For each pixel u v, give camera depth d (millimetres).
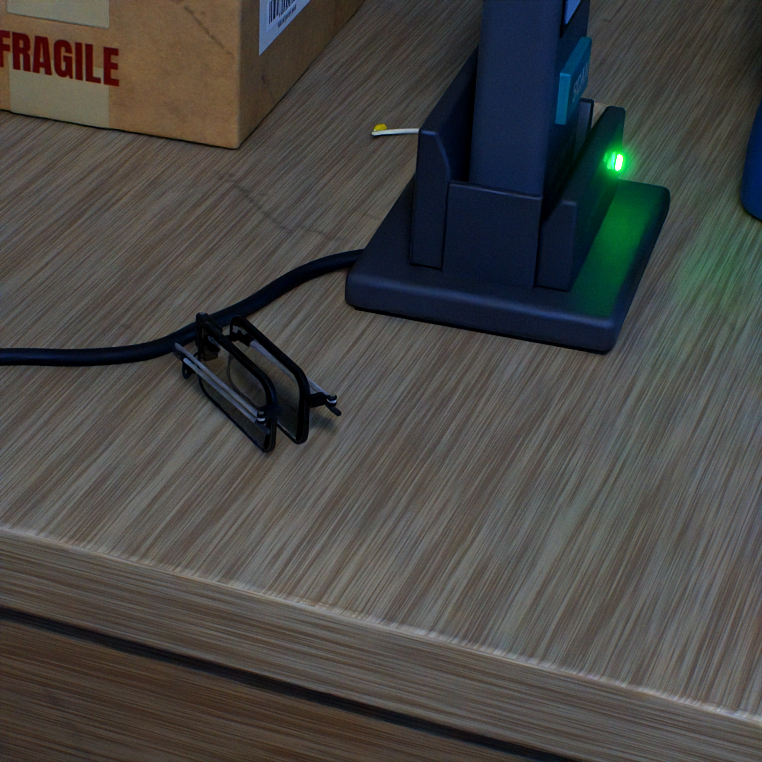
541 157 802
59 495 705
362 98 998
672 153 964
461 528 702
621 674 641
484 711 658
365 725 688
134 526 692
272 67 963
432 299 808
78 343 790
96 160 925
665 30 1093
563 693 645
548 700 648
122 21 923
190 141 942
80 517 695
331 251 864
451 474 729
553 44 782
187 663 702
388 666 662
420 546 692
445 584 675
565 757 656
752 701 633
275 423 723
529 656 646
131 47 927
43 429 739
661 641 656
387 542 693
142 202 893
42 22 933
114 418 747
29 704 733
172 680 707
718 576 687
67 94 946
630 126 987
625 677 640
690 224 904
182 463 725
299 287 837
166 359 784
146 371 776
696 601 674
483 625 658
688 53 1068
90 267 841
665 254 879
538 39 780
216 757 715
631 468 738
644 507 718
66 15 928
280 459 731
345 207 899
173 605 680
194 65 924
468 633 654
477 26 1084
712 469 741
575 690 643
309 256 860
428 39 1065
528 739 657
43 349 773
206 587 672
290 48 984
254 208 894
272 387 719
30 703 732
